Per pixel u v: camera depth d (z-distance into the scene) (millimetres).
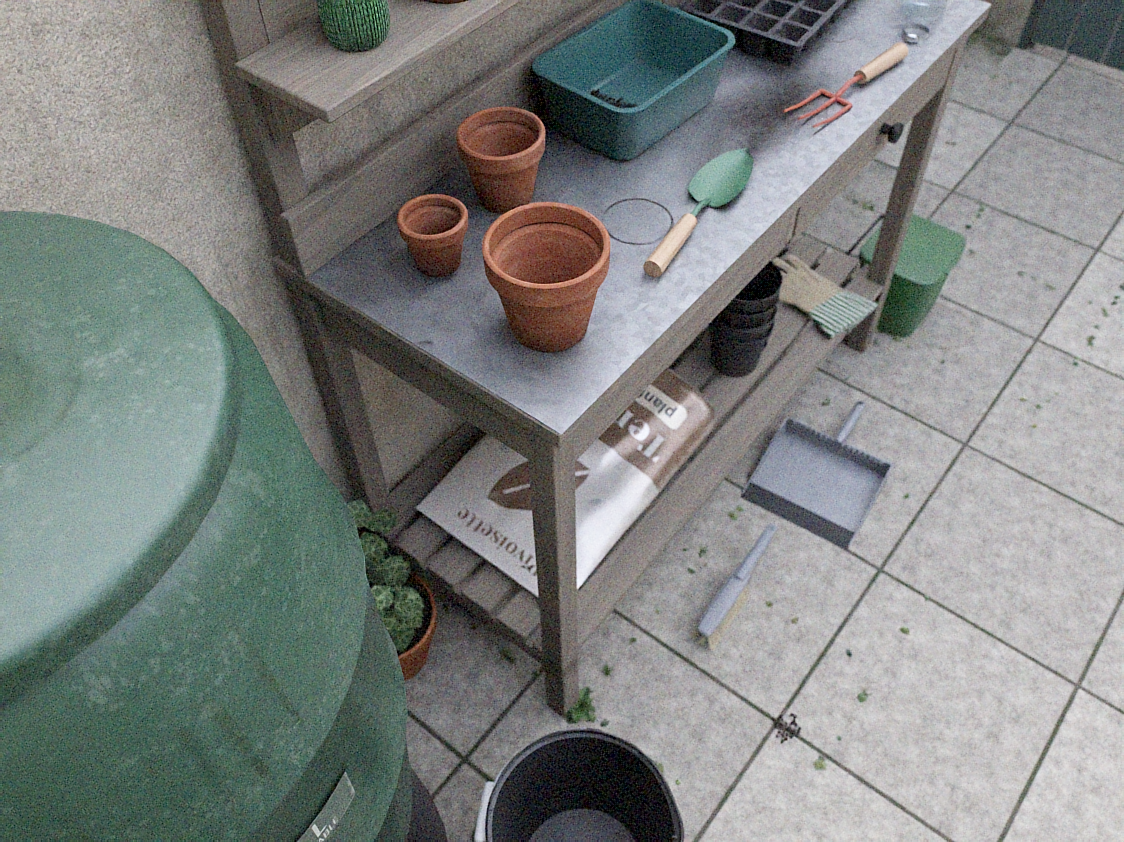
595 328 1265
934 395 2304
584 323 1222
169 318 767
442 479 1912
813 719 1824
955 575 2007
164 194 1190
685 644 1923
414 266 1345
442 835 1669
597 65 1576
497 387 1206
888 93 1578
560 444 1174
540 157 1352
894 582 1999
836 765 1771
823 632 1933
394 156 1356
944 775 1756
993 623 1939
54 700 634
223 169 1241
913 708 1834
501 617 1724
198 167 1210
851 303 2155
